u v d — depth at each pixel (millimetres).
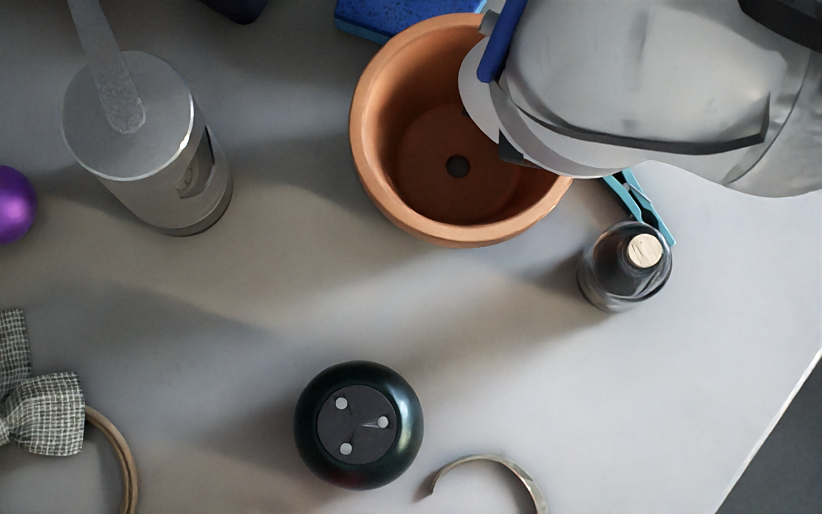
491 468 743
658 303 755
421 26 674
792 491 1636
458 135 761
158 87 601
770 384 749
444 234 660
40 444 729
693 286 757
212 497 741
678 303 755
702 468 743
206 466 743
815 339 753
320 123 769
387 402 684
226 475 743
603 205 763
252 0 743
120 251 760
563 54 467
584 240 760
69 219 762
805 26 438
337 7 751
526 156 547
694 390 749
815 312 755
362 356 752
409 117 750
